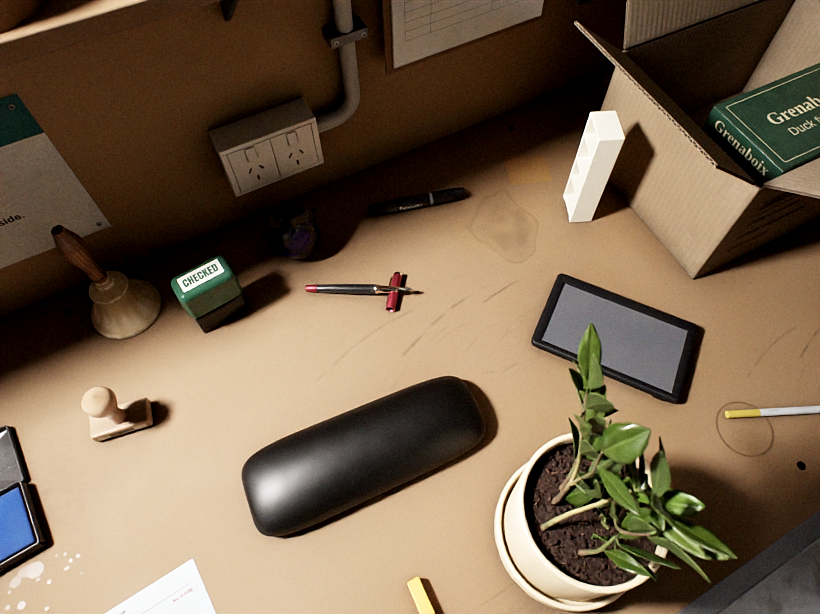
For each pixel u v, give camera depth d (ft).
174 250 2.517
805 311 2.406
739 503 2.027
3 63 1.316
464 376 2.247
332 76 2.253
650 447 2.120
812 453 2.116
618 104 2.459
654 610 1.862
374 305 2.396
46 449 2.090
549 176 2.747
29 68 1.698
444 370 2.258
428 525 1.979
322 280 2.451
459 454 2.051
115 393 2.196
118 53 1.790
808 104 2.258
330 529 1.969
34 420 2.142
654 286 2.457
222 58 1.972
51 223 2.130
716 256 2.358
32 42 1.313
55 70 1.738
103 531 1.958
